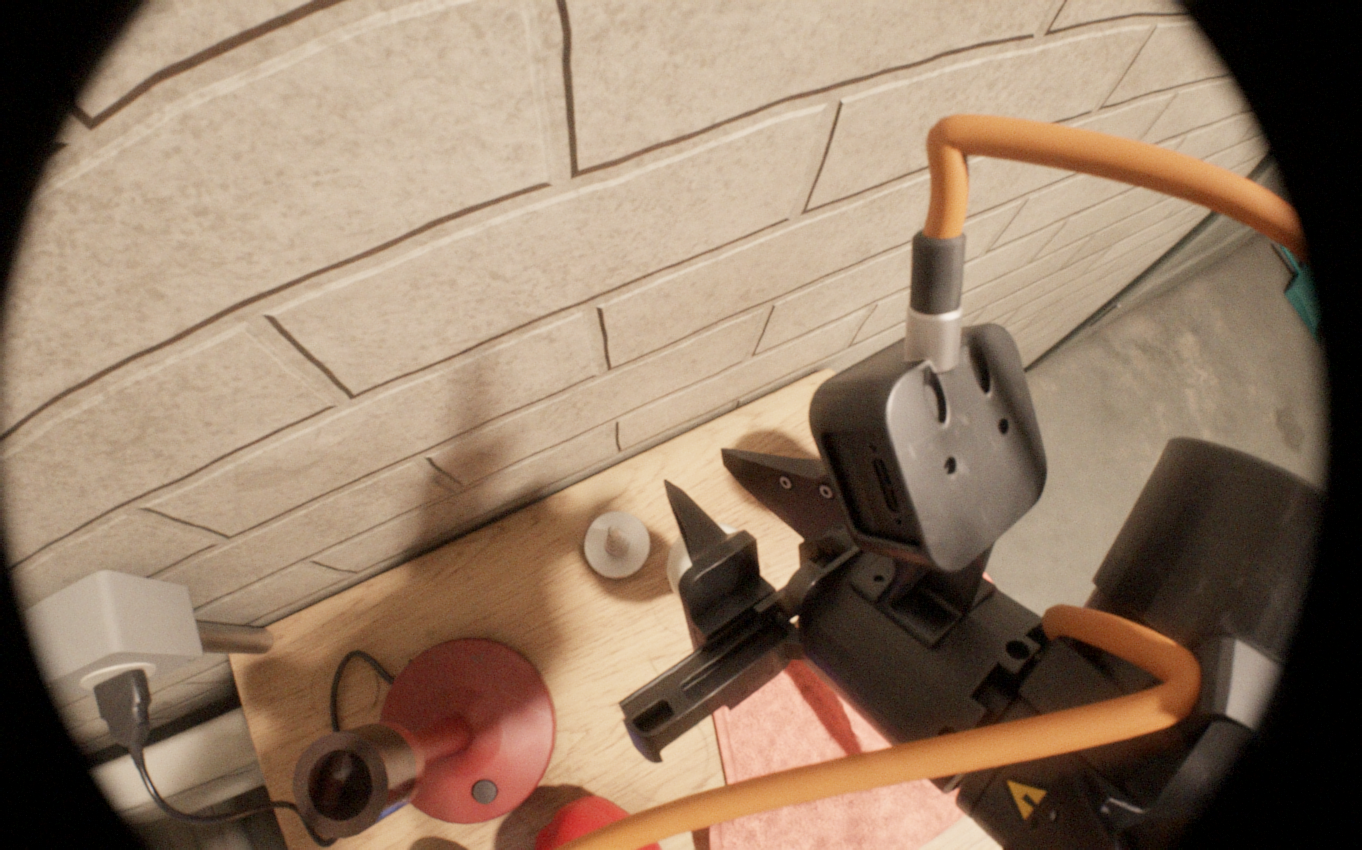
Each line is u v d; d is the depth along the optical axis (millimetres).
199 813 875
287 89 123
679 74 174
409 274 196
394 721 389
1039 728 93
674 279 279
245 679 412
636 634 434
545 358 288
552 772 398
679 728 169
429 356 242
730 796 112
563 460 427
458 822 370
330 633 428
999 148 92
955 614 150
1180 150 465
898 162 278
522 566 450
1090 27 240
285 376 209
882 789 364
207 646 348
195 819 265
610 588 446
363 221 168
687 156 209
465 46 136
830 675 172
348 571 420
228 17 103
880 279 405
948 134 95
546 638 431
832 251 332
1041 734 92
